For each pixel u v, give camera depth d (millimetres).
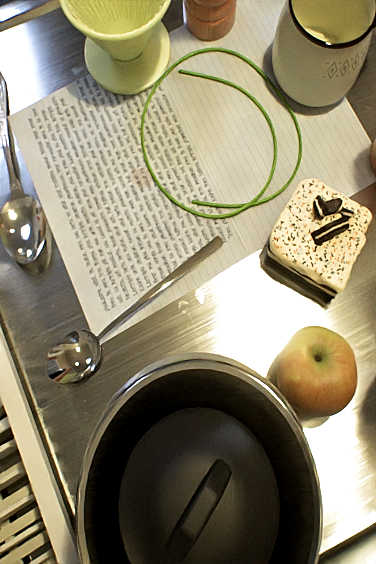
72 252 534
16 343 512
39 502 385
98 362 500
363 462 485
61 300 523
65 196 549
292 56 520
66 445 489
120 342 512
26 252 525
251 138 565
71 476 483
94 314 519
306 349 451
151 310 520
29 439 396
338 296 523
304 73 523
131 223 542
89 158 559
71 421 494
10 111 573
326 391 435
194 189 551
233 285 526
